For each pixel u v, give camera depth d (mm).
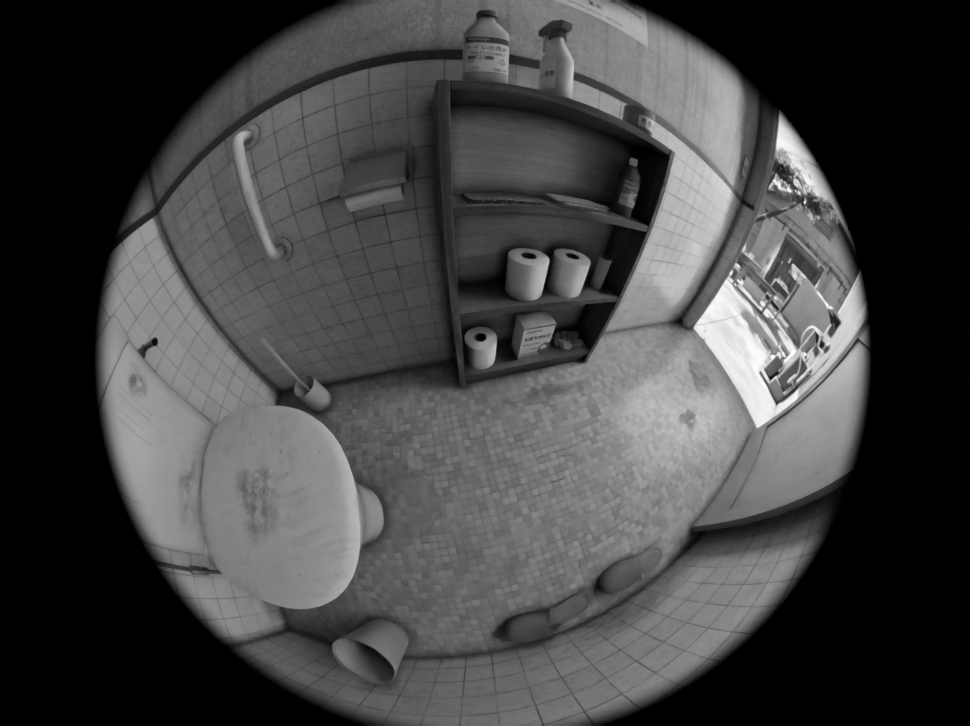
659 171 286
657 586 266
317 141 203
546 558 441
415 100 205
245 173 138
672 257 674
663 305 950
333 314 564
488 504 557
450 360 886
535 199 368
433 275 570
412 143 287
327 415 708
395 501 546
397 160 278
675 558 340
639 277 744
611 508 521
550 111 229
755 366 896
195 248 176
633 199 371
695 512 433
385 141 265
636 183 333
